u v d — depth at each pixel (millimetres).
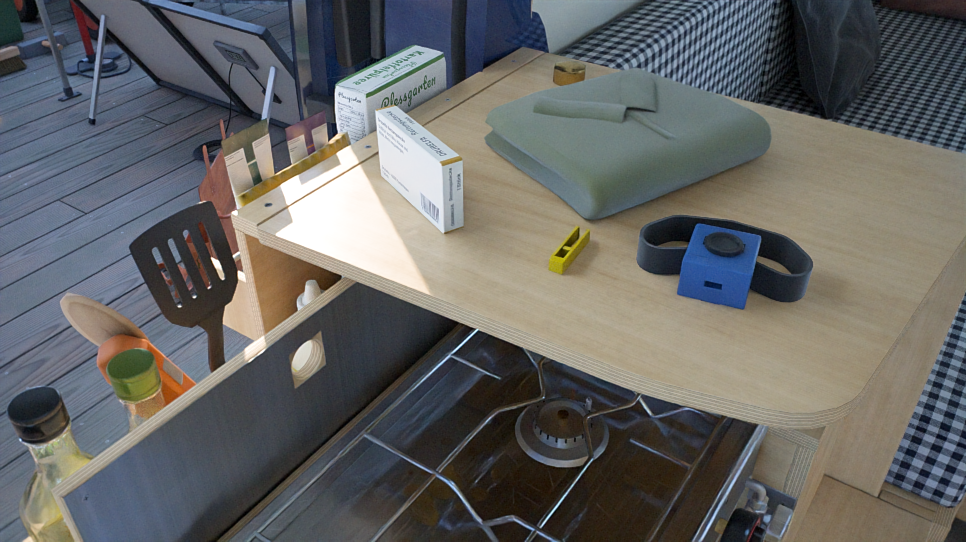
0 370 2004
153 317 2166
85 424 1858
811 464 696
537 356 778
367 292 660
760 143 702
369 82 783
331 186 699
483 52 881
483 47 877
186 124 3086
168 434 529
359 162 733
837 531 915
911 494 954
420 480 660
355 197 684
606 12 1116
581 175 632
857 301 567
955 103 1540
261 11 4107
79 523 492
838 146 751
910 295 572
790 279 554
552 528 623
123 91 3334
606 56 1007
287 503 606
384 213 663
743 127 696
